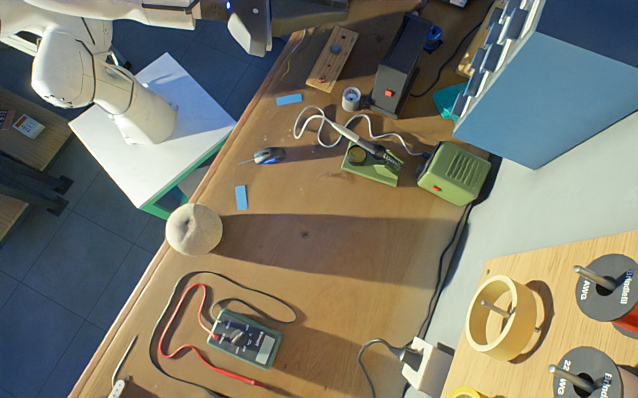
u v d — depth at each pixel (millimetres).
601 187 386
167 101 1053
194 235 714
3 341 1570
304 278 783
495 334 428
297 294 772
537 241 468
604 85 372
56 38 665
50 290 1637
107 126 1038
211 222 736
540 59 379
